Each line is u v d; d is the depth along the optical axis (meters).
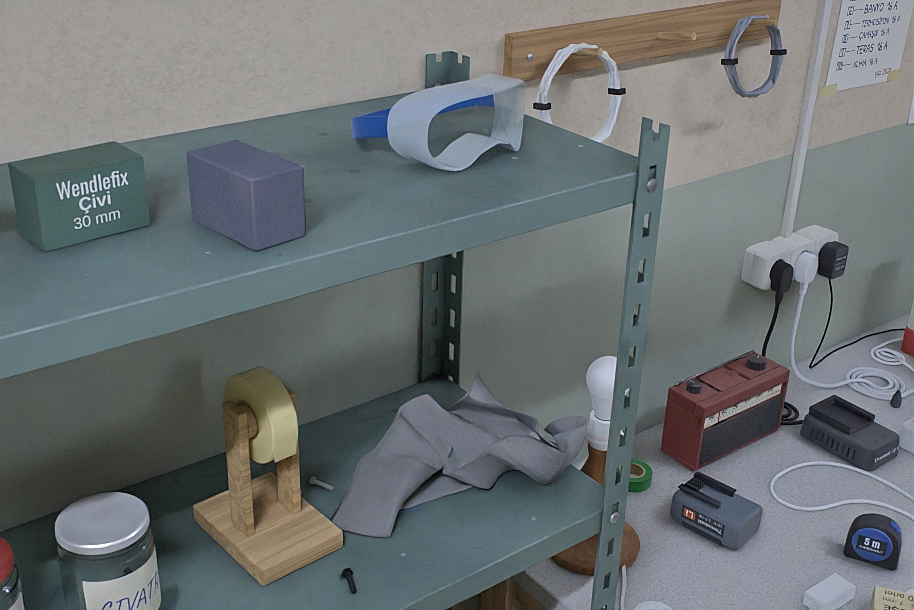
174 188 0.981
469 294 1.480
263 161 0.871
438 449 1.230
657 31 1.490
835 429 1.785
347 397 1.414
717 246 1.786
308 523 1.162
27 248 0.855
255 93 1.171
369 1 1.215
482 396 1.323
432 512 1.221
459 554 1.157
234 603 1.081
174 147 1.082
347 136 1.128
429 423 1.242
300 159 1.060
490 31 1.334
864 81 1.866
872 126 1.936
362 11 1.214
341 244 0.879
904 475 1.747
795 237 1.881
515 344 1.574
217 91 1.143
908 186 2.092
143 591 1.015
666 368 1.826
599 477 1.490
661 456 1.776
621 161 1.081
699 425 1.698
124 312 0.775
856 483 1.723
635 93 1.532
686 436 1.727
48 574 1.112
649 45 1.490
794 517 1.641
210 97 1.141
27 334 0.737
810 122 1.795
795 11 1.683
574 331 1.644
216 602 1.082
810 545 1.582
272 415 1.067
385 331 1.412
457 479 1.244
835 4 1.738
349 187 0.995
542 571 1.516
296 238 0.886
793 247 1.846
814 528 1.618
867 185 2.000
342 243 0.881
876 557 1.535
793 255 1.848
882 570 1.537
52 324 0.745
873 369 2.043
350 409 1.408
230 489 1.137
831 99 1.829
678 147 1.633
